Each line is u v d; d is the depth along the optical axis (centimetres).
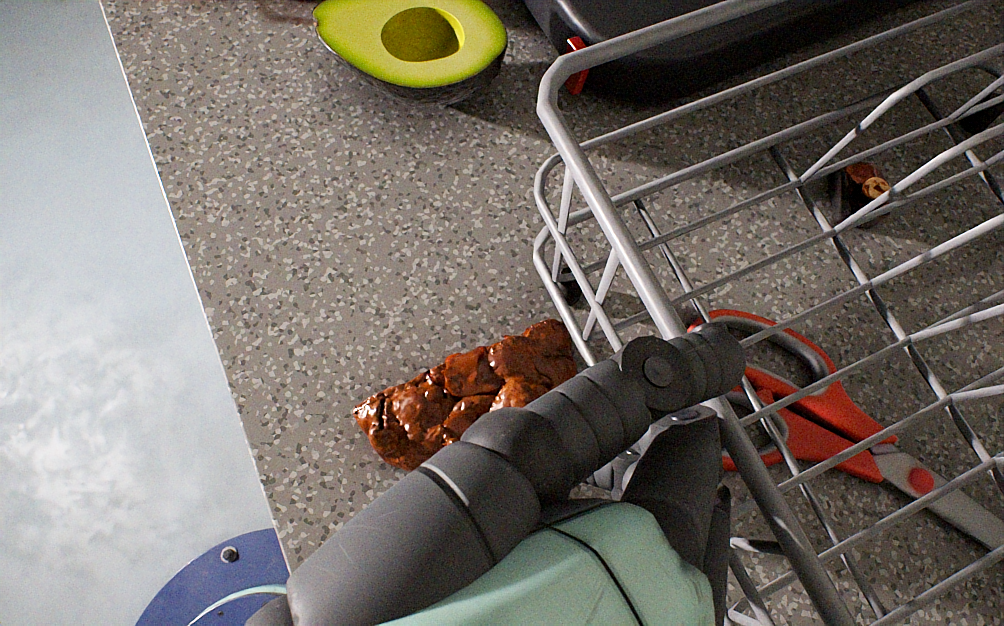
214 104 32.2
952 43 36.9
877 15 36.2
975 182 33.6
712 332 13.8
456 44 31.2
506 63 34.3
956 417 26.9
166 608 100.8
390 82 29.2
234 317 28.4
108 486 110.8
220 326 28.2
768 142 30.6
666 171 32.6
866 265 31.5
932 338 30.3
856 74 35.6
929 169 23.6
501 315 29.3
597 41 30.4
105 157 132.6
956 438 28.7
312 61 33.5
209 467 112.9
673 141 33.2
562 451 10.8
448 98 30.0
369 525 9.1
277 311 28.7
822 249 31.6
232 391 27.3
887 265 31.5
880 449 27.7
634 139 33.1
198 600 101.5
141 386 117.0
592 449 11.3
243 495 111.7
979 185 33.6
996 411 29.3
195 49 33.2
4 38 141.0
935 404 26.7
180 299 123.2
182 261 125.9
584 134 33.0
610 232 17.1
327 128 32.1
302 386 27.6
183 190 30.4
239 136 31.6
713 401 15.6
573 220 28.5
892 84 35.5
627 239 16.9
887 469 27.2
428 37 31.8
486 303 29.5
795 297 30.6
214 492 111.6
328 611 8.1
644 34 19.4
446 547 8.7
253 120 32.0
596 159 32.5
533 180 31.9
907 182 24.6
